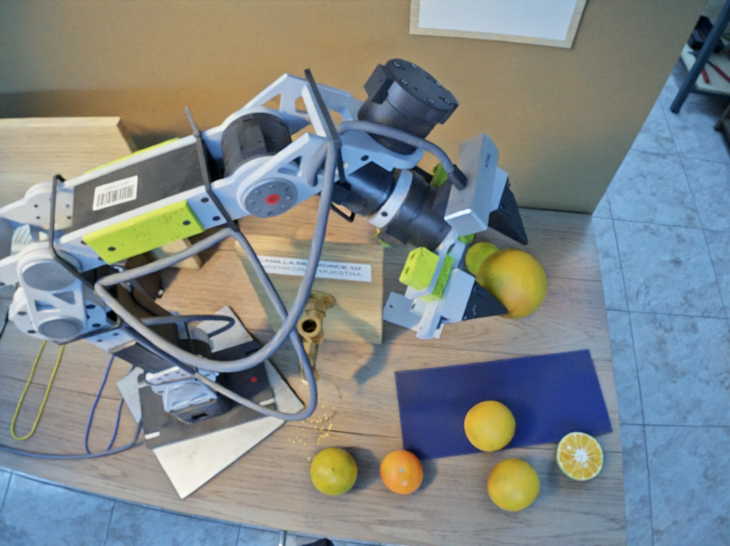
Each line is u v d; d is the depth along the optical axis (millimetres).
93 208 348
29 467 692
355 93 747
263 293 677
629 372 1609
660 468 1433
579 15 576
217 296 848
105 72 749
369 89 350
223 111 808
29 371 778
